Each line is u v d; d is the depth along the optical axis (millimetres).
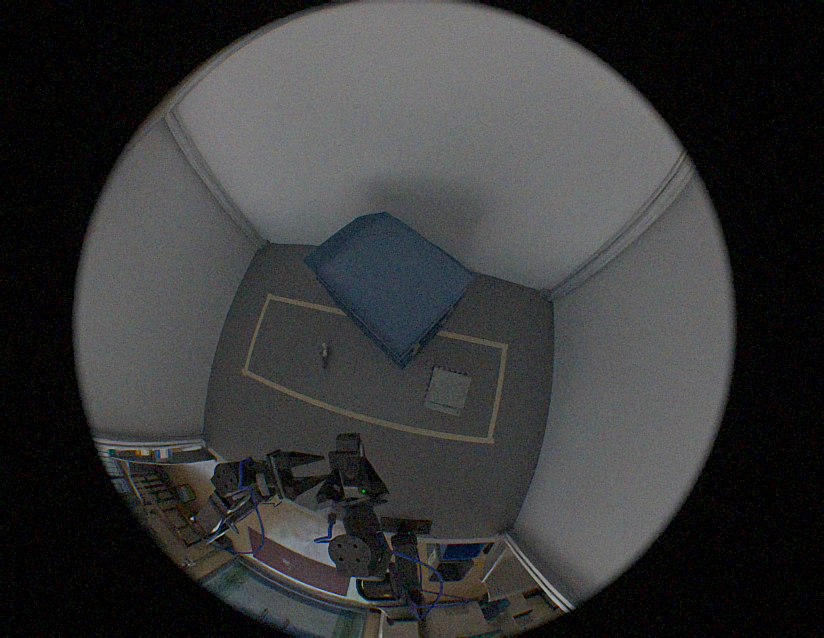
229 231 631
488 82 156
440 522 504
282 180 482
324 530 1085
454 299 452
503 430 614
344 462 337
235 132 253
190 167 274
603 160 187
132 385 206
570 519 254
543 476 490
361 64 147
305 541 1008
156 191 179
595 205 311
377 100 242
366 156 400
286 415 629
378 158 404
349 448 359
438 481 564
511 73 115
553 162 274
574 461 385
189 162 255
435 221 593
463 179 419
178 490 717
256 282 799
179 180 258
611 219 313
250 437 590
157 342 355
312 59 109
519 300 765
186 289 481
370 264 496
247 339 715
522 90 144
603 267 445
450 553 729
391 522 499
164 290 368
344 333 724
